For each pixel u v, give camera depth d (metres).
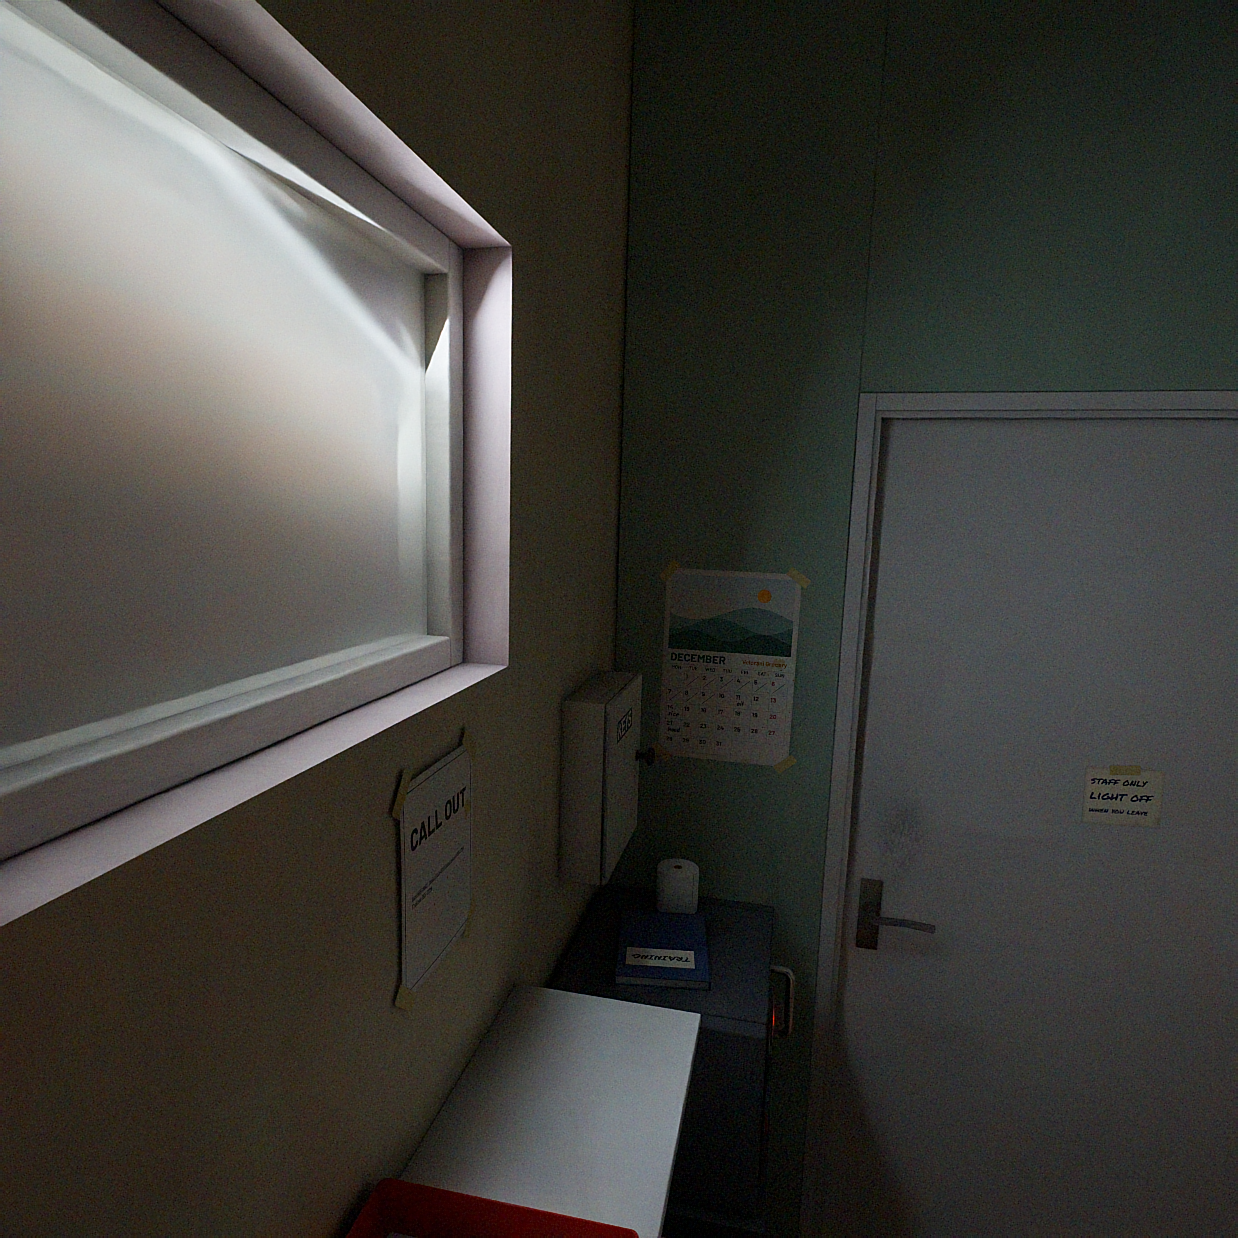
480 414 0.964
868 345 1.424
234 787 0.548
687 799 1.623
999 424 1.428
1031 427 1.417
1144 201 1.300
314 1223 0.640
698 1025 1.030
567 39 1.079
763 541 1.515
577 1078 0.927
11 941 0.369
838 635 1.508
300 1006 0.601
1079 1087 1.564
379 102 0.631
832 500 1.476
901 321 1.406
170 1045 0.472
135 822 0.484
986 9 1.311
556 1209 0.753
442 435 0.937
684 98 1.435
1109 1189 1.579
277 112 0.603
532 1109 0.877
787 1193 1.698
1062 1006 1.549
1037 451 1.421
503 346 0.946
